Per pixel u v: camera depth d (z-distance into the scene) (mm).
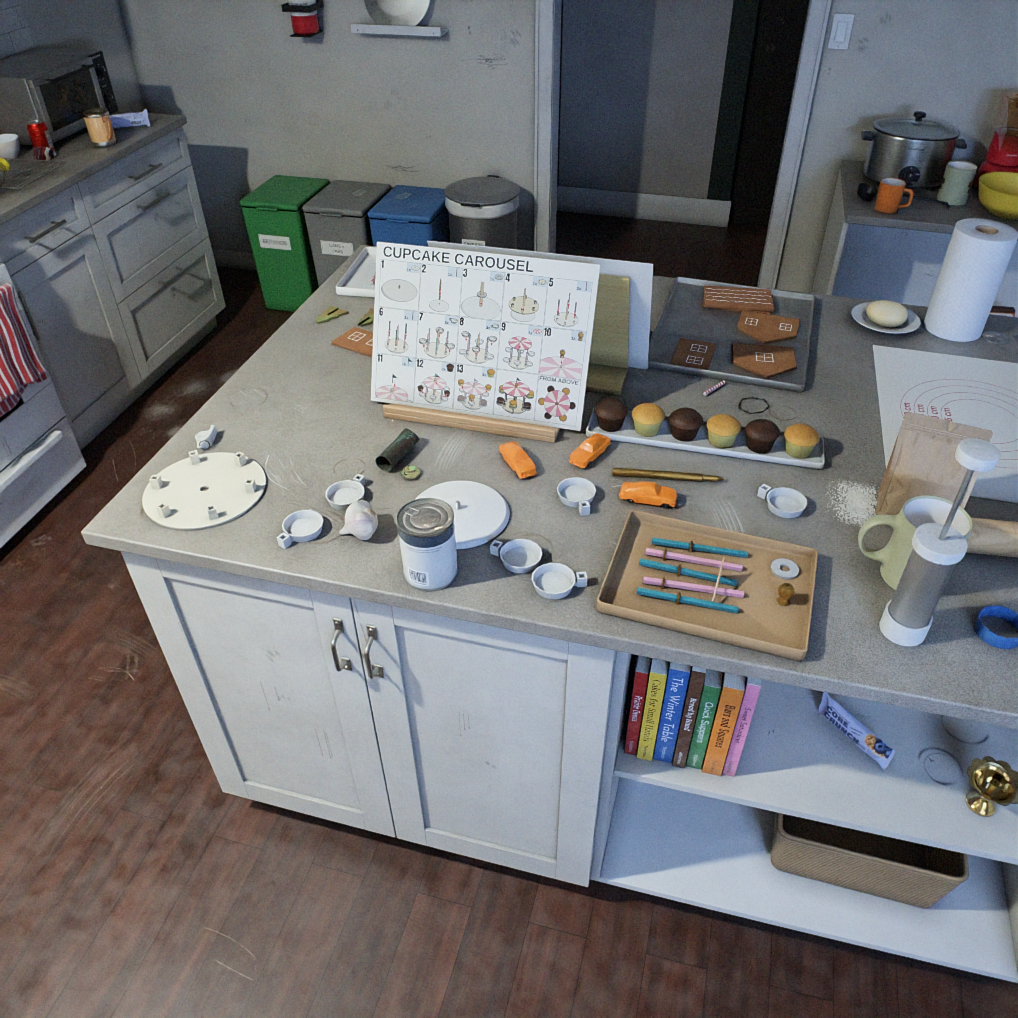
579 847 1671
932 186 2985
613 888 1869
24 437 2681
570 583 1296
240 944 1782
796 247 3526
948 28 2901
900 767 1519
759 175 4516
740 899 1727
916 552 1117
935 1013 1660
